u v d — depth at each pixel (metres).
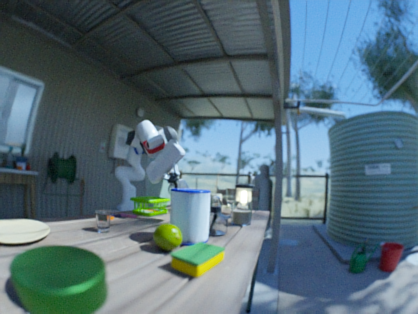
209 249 0.318
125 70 2.456
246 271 0.279
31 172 1.105
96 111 2.354
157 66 2.347
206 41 1.698
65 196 1.901
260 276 1.441
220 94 3.039
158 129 0.940
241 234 0.529
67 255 0.174
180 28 1.496
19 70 1.037
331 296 0.910
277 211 1.534
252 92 2.783
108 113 2.580
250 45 1.646
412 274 0.649
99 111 2.416
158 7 1.171
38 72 1.312
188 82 2.812
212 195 1.026
